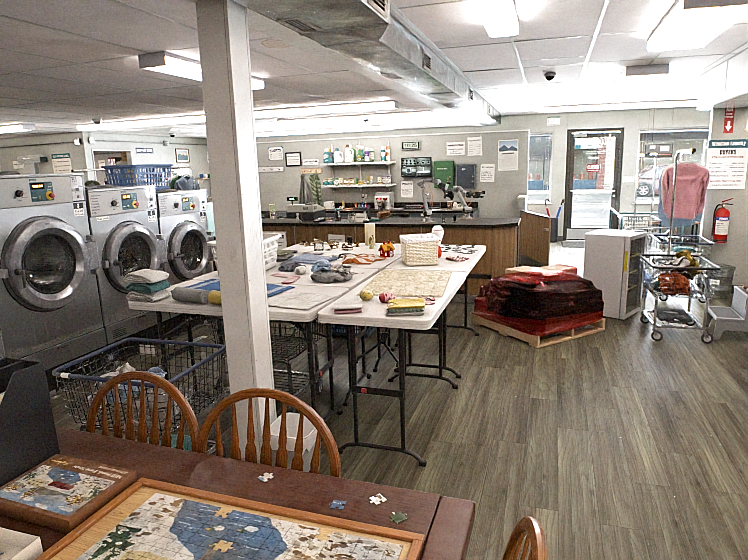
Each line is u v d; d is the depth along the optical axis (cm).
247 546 116.0
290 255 439.0
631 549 214.5
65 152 909.0
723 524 226.4
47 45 296.4
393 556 111.9
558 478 266.0
